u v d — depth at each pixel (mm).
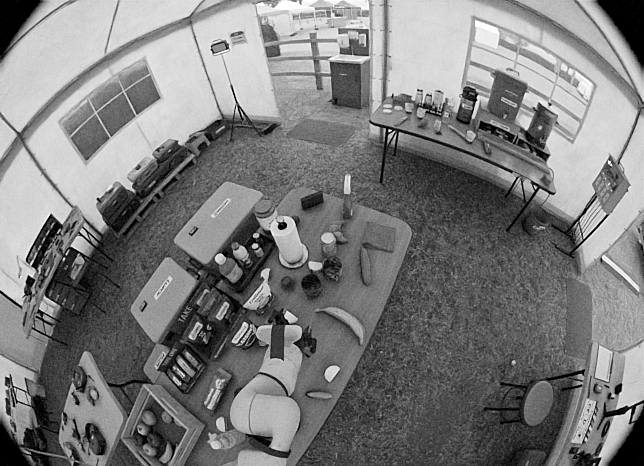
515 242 1770
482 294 1552
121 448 898
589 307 1163
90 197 2045
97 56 1159
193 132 3309
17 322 877
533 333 1262
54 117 1069
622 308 891
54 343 1454
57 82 806
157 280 1165
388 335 1511
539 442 664
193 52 2460
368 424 1172
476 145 1494
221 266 900
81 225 1559
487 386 1152
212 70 2828
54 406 874
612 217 908
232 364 828
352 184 2344
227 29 2079
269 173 2600
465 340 1391
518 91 1060
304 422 682
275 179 2526
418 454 977
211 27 2090
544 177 1213
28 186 1023
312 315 927
